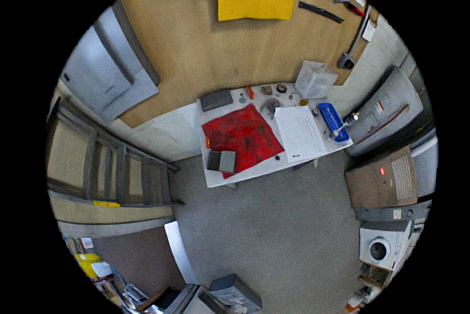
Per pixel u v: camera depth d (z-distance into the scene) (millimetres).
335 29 264
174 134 925
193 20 238
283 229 1141
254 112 586
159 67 375
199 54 394
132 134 718
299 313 537
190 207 1251
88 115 326
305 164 1047
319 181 1286
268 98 618
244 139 544
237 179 492
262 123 561
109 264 699
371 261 497
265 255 1048
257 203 1251
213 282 895
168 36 262
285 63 523
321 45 390
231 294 681
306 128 553
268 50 439
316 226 1115
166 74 425
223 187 1318
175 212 1230
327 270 855
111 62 158
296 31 332
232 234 1149
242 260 1037
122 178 542
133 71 261
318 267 904
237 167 505
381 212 626
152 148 1002
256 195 1279
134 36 176
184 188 1322
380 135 746
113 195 503
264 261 1021
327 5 142
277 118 574
